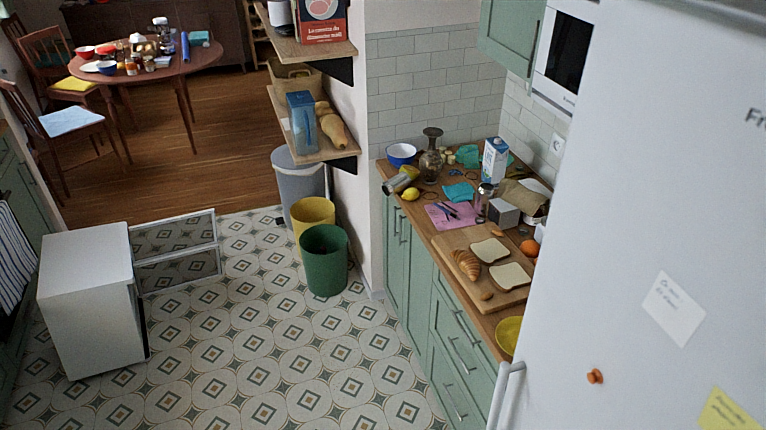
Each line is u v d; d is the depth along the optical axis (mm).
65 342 2067
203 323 2533
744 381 562
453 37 1939
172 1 4755
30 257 2323
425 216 1800
